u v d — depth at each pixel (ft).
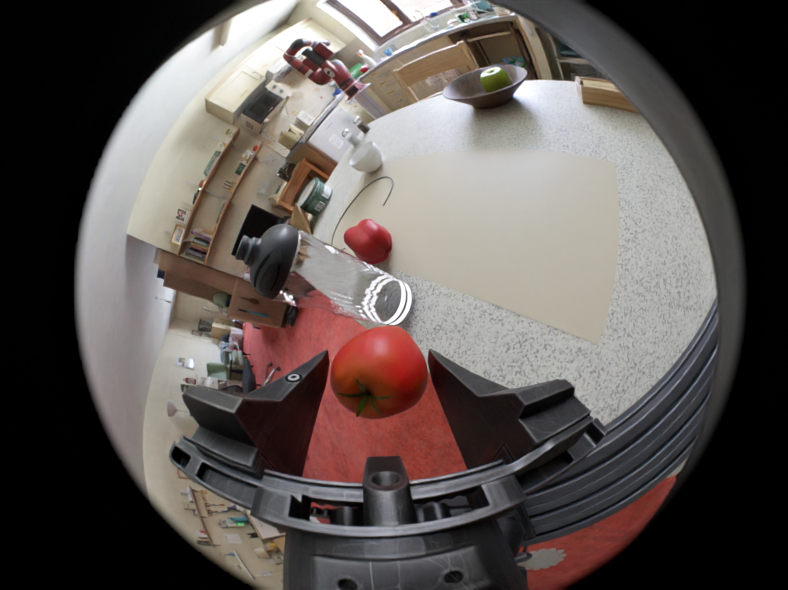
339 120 4.462
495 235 0.821
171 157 2.005
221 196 4.090
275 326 7.110
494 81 0.794
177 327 9.151
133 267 2.229
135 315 2.652
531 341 0.633
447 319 0.857
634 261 0.433
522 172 0.802
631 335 0.399
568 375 0.516
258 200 5.162
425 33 2.732
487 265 0.811
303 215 1.904
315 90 4.608
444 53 1.362
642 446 0.171
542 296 0.647
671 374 0.213
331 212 1.878
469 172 0.994
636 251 0.429
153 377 4.018
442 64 1.560
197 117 2.039
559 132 0.698
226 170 3.867
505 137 0.907
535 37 1.119
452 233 0.957
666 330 0.292
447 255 0.941
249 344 11.445
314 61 2.183
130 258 1.912
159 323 5.916
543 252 0.679
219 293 5.332
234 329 13.195
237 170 3.891
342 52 3.866
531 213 0.740
